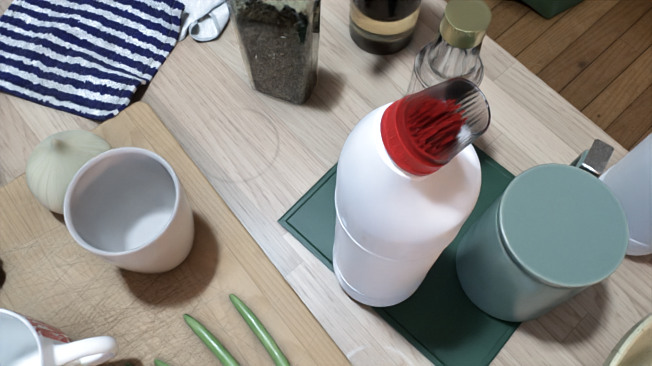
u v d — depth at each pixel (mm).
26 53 572
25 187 501
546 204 385
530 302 409
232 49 586
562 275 363
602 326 474
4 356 432
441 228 293
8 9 601
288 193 521
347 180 292
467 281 463
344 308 480
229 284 467
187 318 451
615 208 381
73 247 479
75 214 398
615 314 478
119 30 585
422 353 463
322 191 520
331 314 478
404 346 467
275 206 516
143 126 526
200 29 591
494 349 464
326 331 455
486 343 466
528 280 377
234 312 458
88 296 463
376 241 309
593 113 1604
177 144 519
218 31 585
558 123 552
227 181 526
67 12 595
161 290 465
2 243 480
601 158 399
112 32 584
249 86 568
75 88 561
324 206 514
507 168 532
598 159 399
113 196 445
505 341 467
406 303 479
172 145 519
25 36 586
